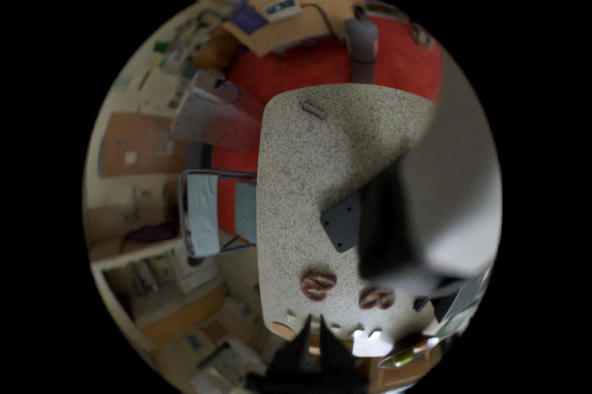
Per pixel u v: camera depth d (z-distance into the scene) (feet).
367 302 0.536
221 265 5.833
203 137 2.312
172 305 2.427
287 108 0.651
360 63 1.208
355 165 0.533
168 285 3.279
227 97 1.698
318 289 0.636
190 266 4.037
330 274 0.641
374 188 0.242
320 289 0.631
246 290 5.056
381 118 0.429
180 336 1.817
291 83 2.954
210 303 4.501
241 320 4.723
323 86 0.531
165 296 2.550
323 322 0.272
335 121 0.543
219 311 4.774
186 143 4.681
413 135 0.356
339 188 0.582
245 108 2.211
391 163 0.447
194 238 1.433
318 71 2.503
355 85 0.447
